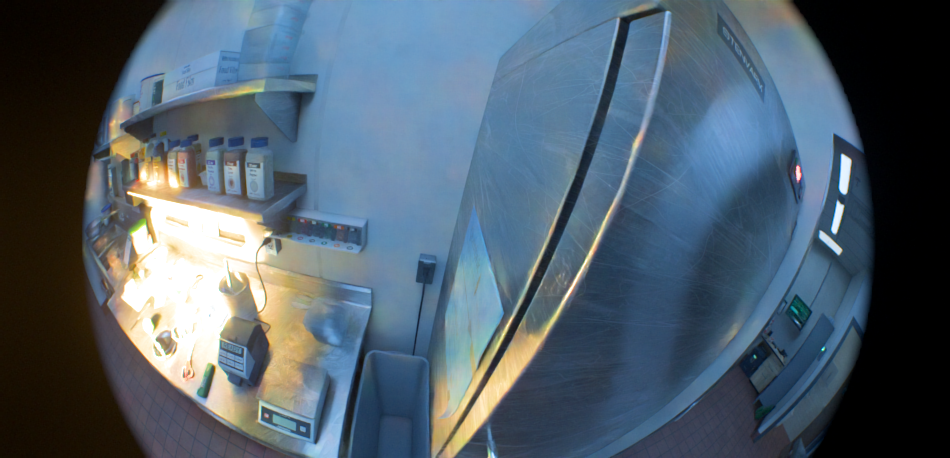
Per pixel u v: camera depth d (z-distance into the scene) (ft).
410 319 3.867
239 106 1.846
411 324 3.928
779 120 0.388
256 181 1.767
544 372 0.761
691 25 0.279
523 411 0.933
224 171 1.616
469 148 2.685
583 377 0.837
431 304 3.748
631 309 0.658
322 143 2.393
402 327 3.946
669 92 0.351
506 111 1.493
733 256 0.651
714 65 0.302
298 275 3.137
